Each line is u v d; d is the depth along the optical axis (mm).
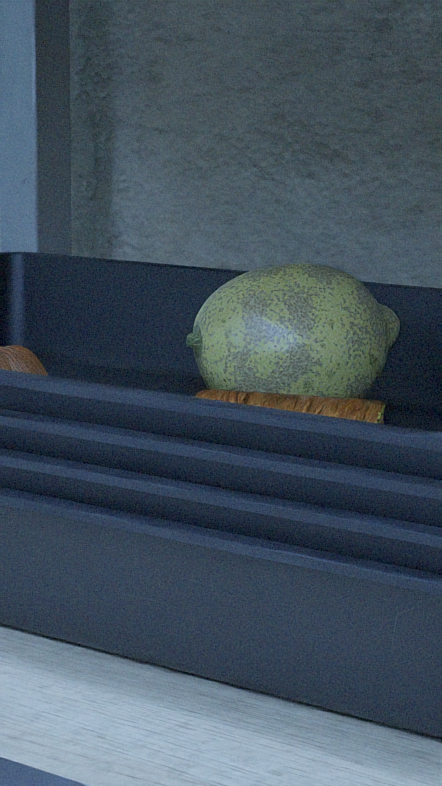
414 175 1101
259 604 623
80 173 1267
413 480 568
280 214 1167
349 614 599
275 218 1170
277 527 610
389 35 1099
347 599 597
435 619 577
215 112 1188
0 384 671
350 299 848
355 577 584
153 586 653
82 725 612
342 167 1133
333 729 609
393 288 936
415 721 597
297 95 1146
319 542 601
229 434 618
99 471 648
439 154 1089
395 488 570
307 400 738
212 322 846
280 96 1155
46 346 1077
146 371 1023
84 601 679
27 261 1092
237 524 621
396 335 870
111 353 1047
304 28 1136
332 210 1142
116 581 664
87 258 1064
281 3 1145
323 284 848
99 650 691
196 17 1187
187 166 1208
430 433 564
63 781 554
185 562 638
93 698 638
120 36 1229
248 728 610
